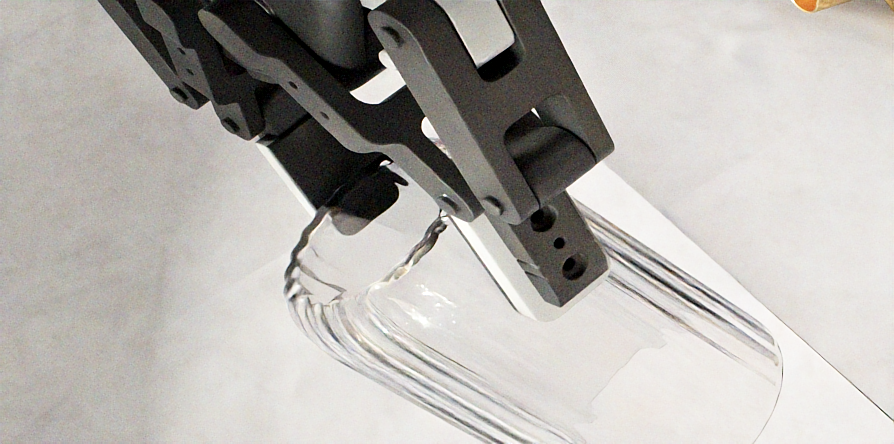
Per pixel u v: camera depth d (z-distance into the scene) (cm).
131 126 53.3
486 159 29.8
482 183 30.9
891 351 54.3
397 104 31.7
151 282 51.8
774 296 54.3
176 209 52.7
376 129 31.6
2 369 50.3
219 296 52.0
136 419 50.4
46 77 53.5
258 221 52.9
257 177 53.4
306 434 51.0
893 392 53.8
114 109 53.4
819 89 57.0
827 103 56.9
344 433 51.2
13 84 53.2
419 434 51.5
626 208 54.5
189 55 34.0
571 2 56.8
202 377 51.1
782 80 56.9
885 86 57.4
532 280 35.2
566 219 34.3
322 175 39.3
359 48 30.8
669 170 55.3
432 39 27.5
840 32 57.9
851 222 55.6
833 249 55.2
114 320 51.3
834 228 55.5
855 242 55.4
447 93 28.4
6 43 53.7
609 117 55.6
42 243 51.7
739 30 57.3
